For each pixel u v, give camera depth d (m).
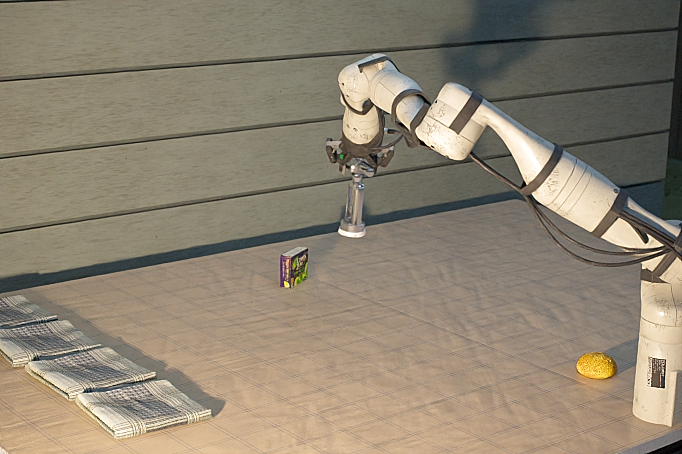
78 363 2.304
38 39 2.855
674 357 2.118
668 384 2.130
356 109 2.360
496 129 2.060
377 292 2.816
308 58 3.336
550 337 2.558
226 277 2.896
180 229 3.200
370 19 3.438
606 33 4.069
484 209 3.574
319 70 3.367
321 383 2.292
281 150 3.344
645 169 4.318
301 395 2.236
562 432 2.108
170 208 3.168
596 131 4.117
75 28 2.906
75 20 2.902
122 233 3.097
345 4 3.374
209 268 2.961
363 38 3.436
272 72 3.274
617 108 4.159
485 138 3.807
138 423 2.046
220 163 3.233
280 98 3.307
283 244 3.174
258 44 3.229
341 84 2.319
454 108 2.032
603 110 4.117
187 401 2.151
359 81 2.301
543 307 2.742
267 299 2.750
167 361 2.378
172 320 2.602
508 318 2.666
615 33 4.097
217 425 2.102
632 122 4.222
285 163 3.362
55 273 3.006
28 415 2.121
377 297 2.782
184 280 2.866
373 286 2.858
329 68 3.386
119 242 3.098
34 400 2.183
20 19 2.819
